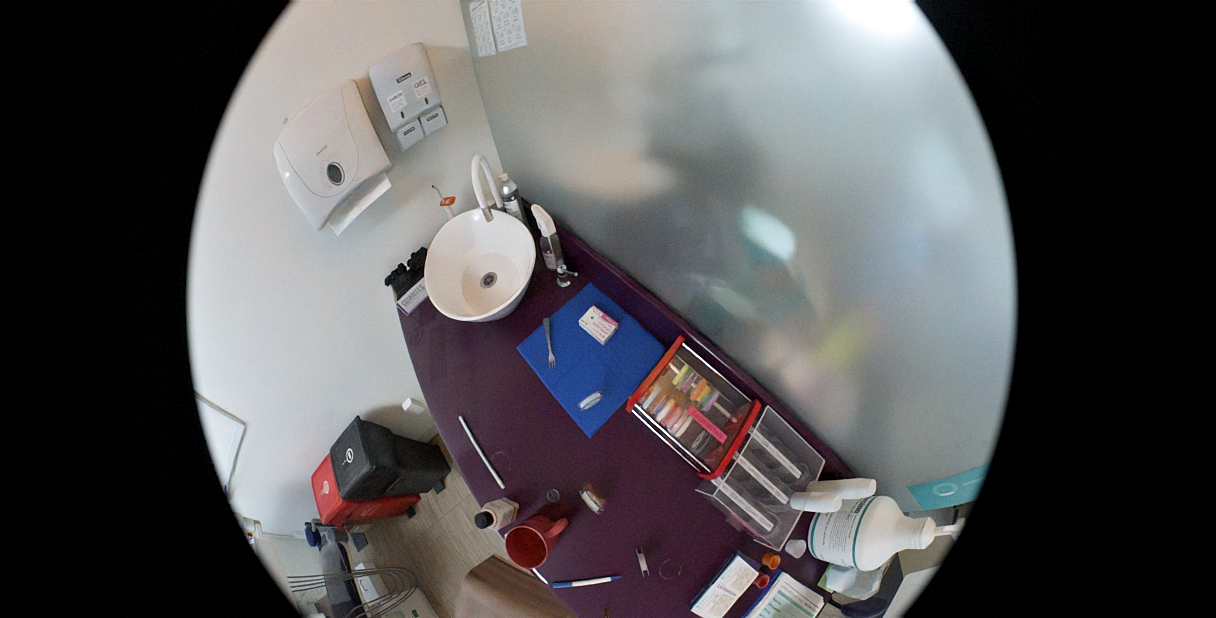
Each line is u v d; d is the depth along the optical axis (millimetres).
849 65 71
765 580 235
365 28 165
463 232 702
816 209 182
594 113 335
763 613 185
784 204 212
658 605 259
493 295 648
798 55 102
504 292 651
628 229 471
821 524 253
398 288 608
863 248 153
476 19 314
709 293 401
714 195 282
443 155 584
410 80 325
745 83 161
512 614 317
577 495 404
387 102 317
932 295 88
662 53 196
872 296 162
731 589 239
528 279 520
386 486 662
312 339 433
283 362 327
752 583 249
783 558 264
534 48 304
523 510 384
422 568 726
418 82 344
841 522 206
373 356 698
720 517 354
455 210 731
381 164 384
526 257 635
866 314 177
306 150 194
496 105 523
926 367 106
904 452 144
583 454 451
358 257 509
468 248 723
